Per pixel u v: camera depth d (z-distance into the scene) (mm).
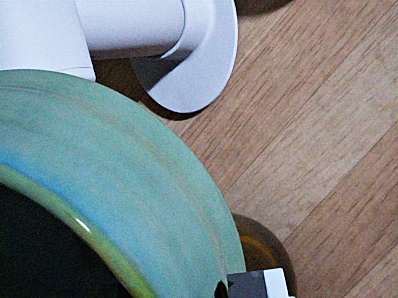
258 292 218
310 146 460
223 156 484
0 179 199
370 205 444
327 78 458
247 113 479
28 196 199
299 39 466
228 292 221
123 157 223
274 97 471
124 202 212
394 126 440
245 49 481
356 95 450
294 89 466
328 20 459
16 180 199
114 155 222
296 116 465
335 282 451
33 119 222
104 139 224
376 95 445
